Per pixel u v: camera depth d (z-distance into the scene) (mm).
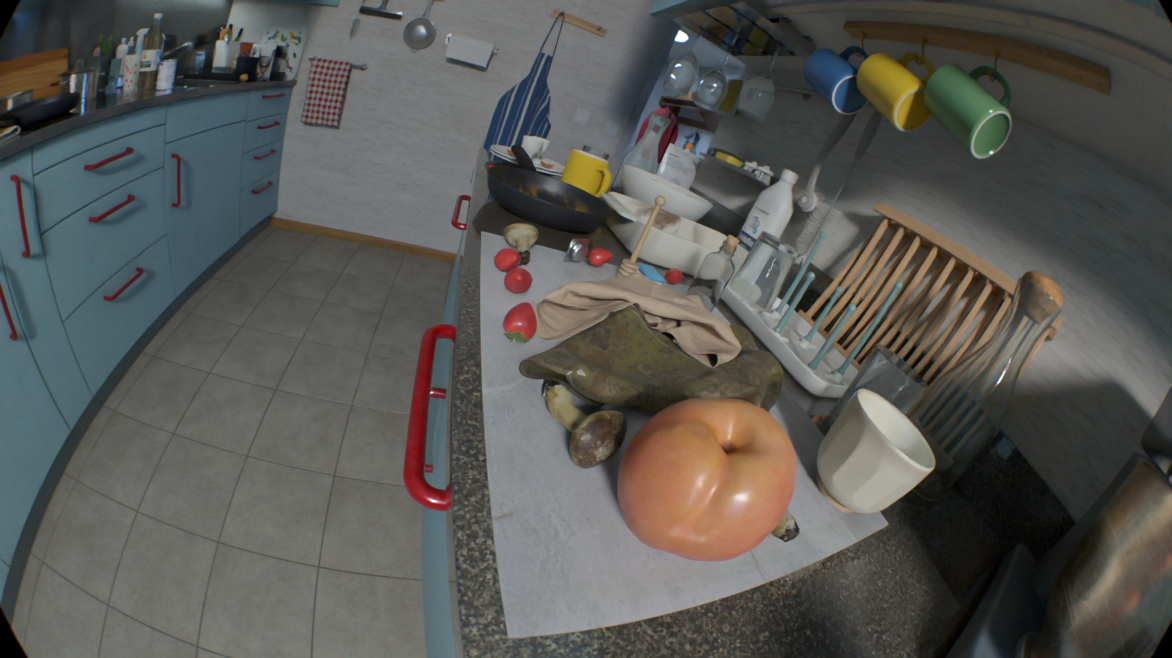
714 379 277
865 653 125
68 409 355
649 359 300
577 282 338
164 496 543
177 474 616
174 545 473
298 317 1373
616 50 1836
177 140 727
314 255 1788
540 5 1600
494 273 346
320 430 1024
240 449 810
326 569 694
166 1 539
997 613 114
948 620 146
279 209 1811
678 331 334
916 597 166
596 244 541
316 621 570
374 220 2053
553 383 220
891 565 191
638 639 121
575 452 181
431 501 213
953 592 172
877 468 195
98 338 508
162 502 527
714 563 166
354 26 1371
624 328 307
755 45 720
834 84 419
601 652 113
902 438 238
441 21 1526
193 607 396
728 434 151
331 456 972
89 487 362
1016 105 263
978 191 371
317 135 1665
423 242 2221
